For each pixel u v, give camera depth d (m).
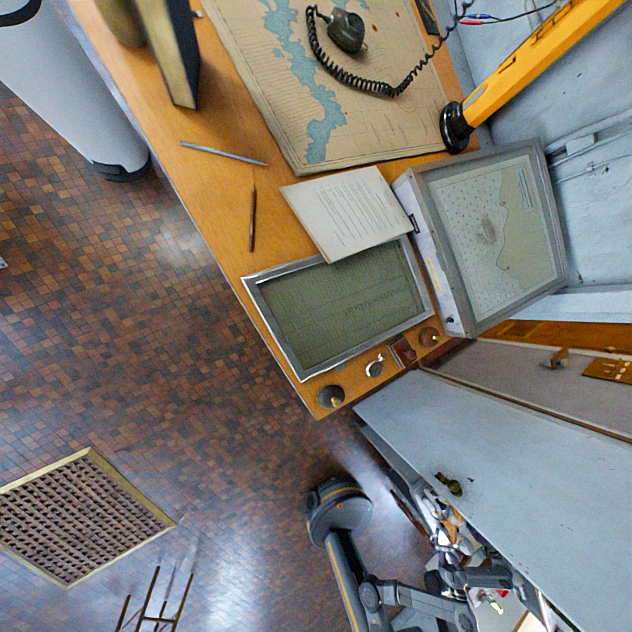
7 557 0.938
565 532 0.561
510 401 1.130
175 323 1.180
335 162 0.420
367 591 0.802
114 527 1.105
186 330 1.204
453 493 0.783
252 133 0.364
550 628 1.389
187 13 0.253
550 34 0.312
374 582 0.830
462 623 0.617
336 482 1.540
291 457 1.494
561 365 1.236
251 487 1.400
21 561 0.956
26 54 0.501
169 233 1.135
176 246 1.153
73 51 0.566
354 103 0.427
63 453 1.013
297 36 0.373
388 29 0.446
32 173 0.898
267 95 0.363
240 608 1.426
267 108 0.365
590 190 0.499
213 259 1.229
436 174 0.427
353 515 1.422
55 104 0.634
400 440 1.147
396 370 0.521
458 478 0.833
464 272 0.478
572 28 0.295
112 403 1.087
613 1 0.261
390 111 0.461
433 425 1.158
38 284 0.942
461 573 0.706
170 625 1.250
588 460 0.704
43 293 0.951
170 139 0.320
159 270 1.132
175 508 1.229
